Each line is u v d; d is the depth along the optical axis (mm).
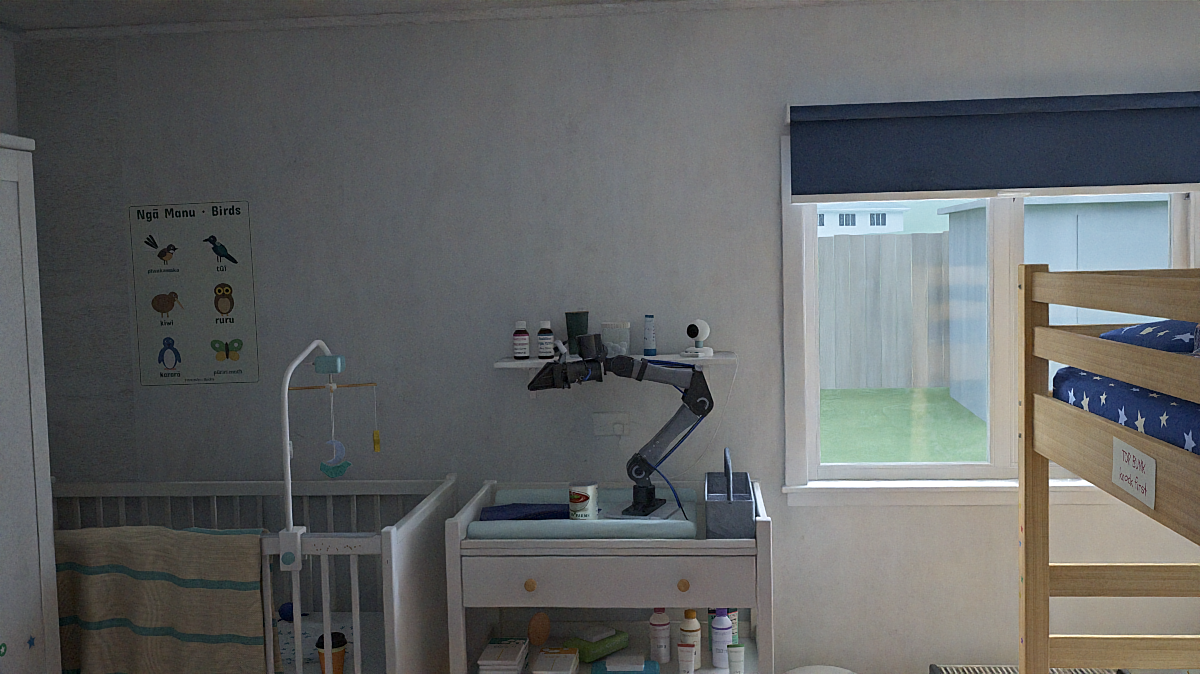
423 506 3073
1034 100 3198
